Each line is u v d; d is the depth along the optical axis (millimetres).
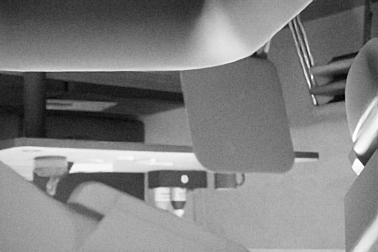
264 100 2318
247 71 2317
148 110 3378
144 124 3586
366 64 206
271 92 2351
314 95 2736
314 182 3306
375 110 196
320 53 3321
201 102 2155
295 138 3404
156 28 353
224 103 2208
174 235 89
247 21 308
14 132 3151
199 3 348
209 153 2112
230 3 316
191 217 3788
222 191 3748
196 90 2158
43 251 81
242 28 317
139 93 3101
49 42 346
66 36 347
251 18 303
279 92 2372
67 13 345
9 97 2925
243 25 314
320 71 2678
